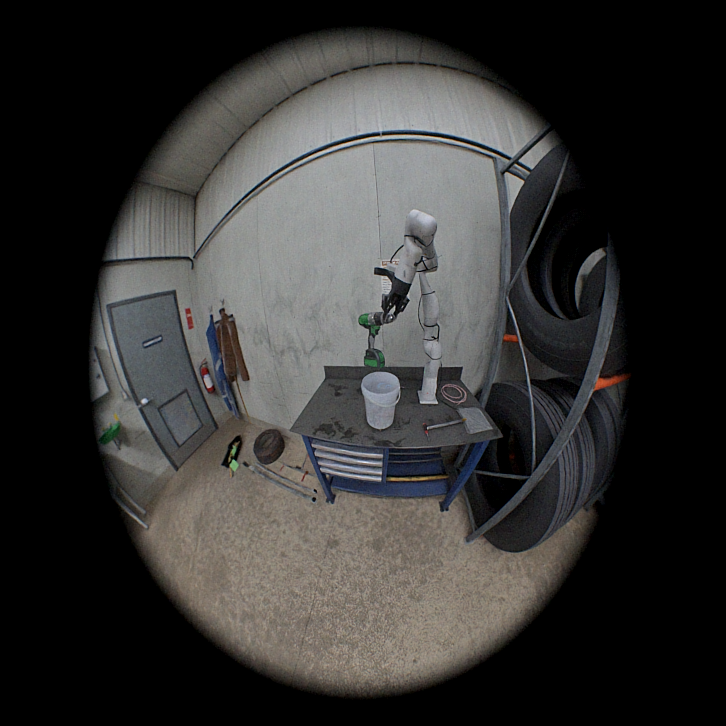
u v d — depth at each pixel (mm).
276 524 783
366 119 450
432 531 717
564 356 233
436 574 449
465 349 930
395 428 669
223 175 640
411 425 671
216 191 708
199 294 1259
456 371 971
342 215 781
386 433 648
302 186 717
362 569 569
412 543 680
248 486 1017
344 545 719
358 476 739
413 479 977
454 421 618
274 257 953
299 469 1302
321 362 1203
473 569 373
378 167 609
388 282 895
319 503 1013
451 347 951
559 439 178
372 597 405
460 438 536
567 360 217
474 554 453
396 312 552
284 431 1698
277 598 321
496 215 526
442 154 469
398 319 969
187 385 1144
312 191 730
